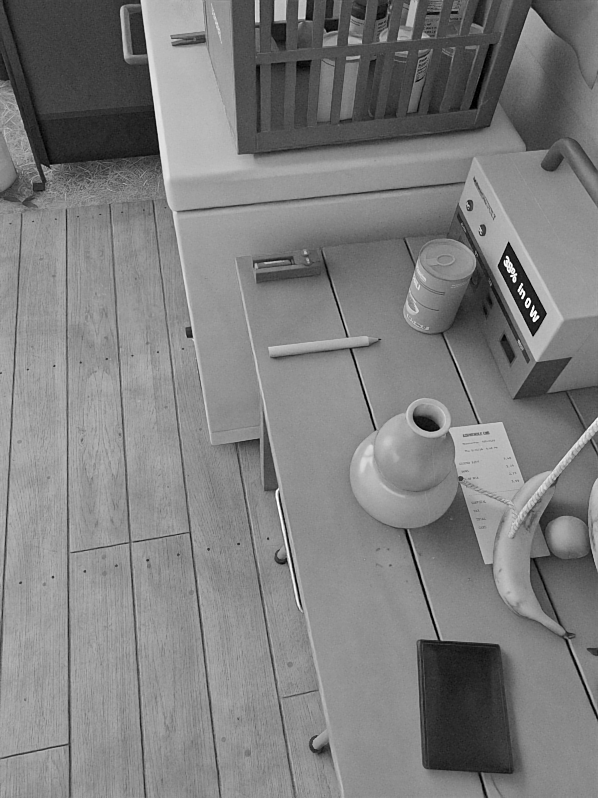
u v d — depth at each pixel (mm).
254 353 849
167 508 1507
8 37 1733
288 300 902
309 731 1264
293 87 827
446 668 630
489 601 683
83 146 2044
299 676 1319
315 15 754
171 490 1533
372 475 677
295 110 949
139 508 1504
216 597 1400
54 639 1337
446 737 597
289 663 1332
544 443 792
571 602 686
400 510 665
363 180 941
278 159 908
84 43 1786
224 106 947
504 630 667
